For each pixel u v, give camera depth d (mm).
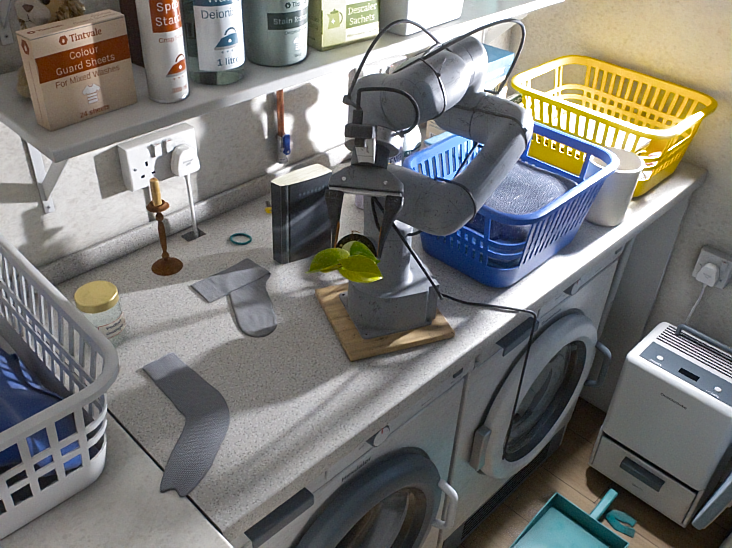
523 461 1806
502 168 1094
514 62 1117
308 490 1126
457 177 1062
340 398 1111
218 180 1499
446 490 1440
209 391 1108
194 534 910
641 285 2034
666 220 1897
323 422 1071
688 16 1664
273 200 1316
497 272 1315
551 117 1668
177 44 976
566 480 2101
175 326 1233
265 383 1131
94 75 942
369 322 1213
